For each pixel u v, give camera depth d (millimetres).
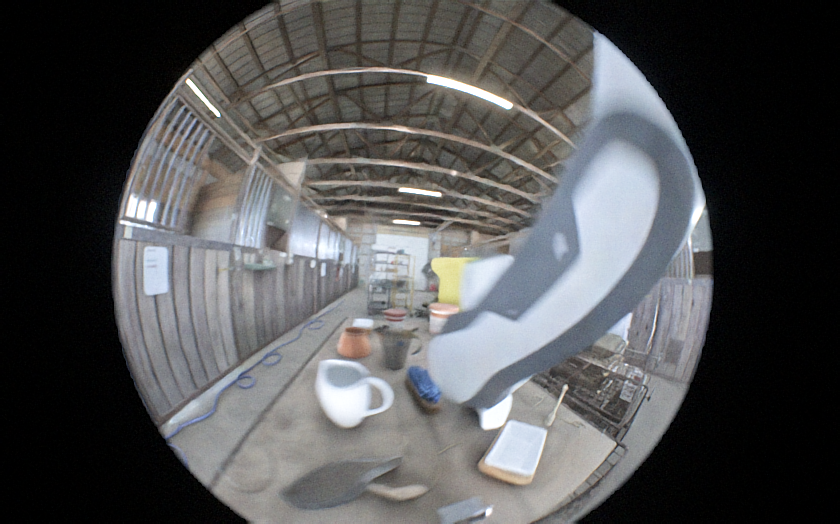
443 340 134
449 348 123
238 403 560
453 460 169
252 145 922
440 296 2141
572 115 1643
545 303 58
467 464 155
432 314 881
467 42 1198
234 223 992
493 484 98
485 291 98
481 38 994
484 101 2725
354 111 3111
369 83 2304
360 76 2007
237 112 1027
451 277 2040
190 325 458
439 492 101
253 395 733
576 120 1680
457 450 193
